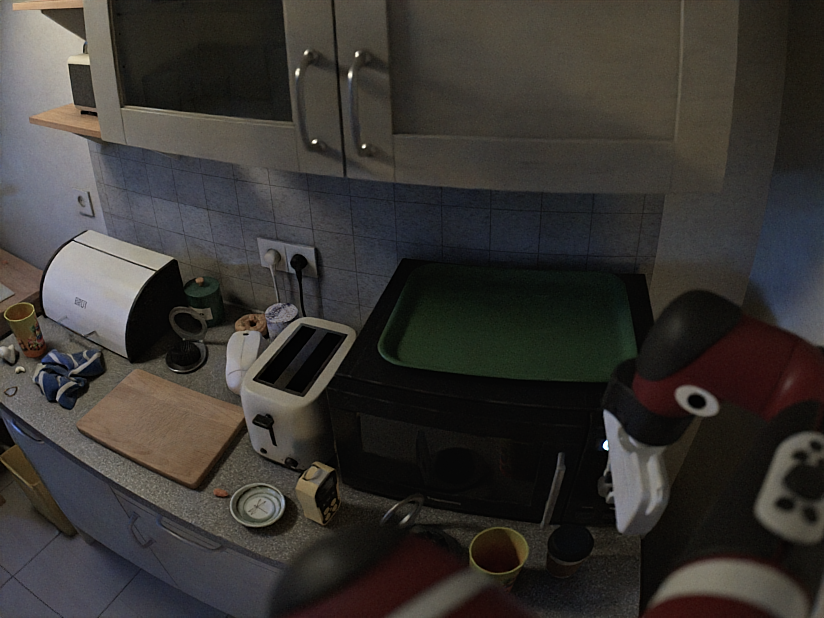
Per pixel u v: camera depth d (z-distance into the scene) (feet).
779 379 0.957
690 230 2.755
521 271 2.860
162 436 2.440
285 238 3.741
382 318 2.615
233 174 3.823
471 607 0.390
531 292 2.710
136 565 3.030
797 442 0.630
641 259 2.852
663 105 1.802
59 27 4.399
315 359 2.747
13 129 4.966
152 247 4.310
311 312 3.771
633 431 1.263
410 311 2.648
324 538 0.537
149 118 2.653
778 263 2.245
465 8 2.026
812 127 2.074
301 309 3.702
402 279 2.999
